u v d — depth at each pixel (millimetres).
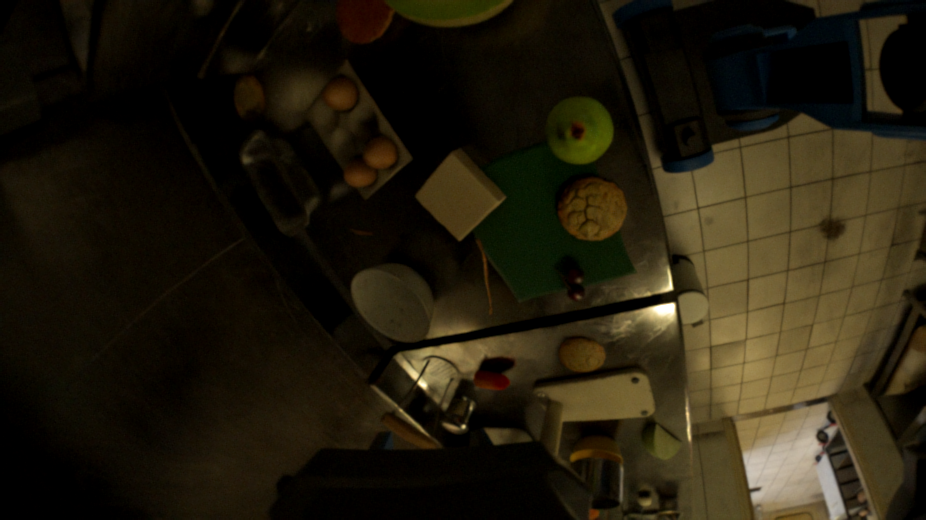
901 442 1111
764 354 1585
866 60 612
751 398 1852
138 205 228
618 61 272
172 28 119
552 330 532
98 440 141
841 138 824
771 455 2343
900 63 163
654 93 798
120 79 108
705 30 654
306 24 258
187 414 267
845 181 915
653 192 355
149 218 246
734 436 1903
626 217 382
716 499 1609
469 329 570
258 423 369
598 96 297
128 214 215
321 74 311
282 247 455
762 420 1999
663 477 870
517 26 261
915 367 1083
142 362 222
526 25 260
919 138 193
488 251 452
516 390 671
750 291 1353
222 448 301
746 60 359
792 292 1300
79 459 110
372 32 260
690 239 1263
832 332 1384
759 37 344
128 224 215
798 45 260
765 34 514
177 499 213
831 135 832
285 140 358
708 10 613
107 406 164
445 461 97
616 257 420
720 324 1514
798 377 1652
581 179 357
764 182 1031
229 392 337
